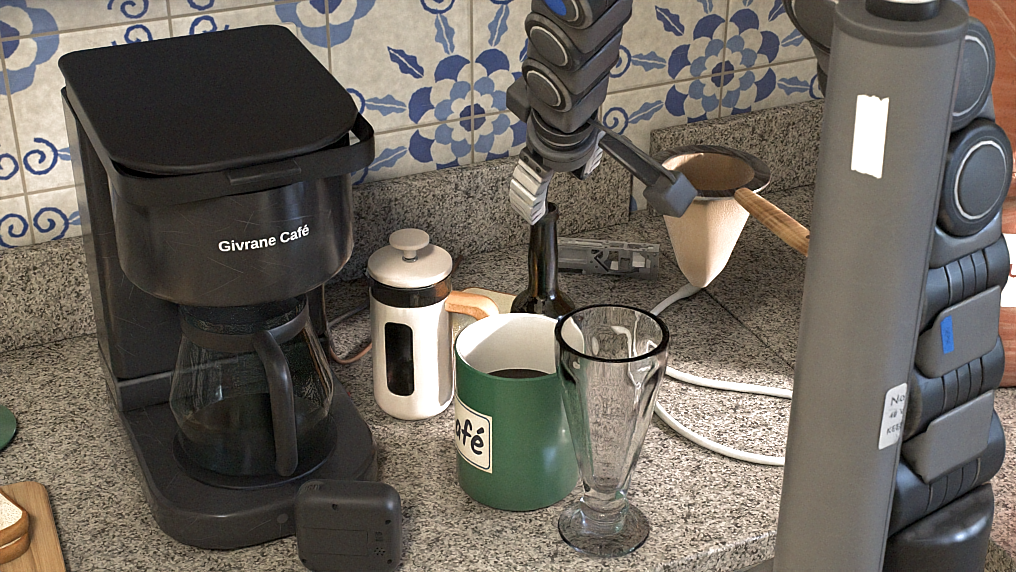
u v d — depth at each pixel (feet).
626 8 3.000
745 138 5.661
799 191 5.850
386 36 4.957
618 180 5.509
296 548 3.998
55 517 4.111
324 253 3.717
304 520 3.812
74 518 4.108
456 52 5.088
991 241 2.525
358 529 3.811
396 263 4.326
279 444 3.814
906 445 2.597
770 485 4.238
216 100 3.761
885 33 1.975
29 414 4.535
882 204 2.086
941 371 2.536
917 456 2.595
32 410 4.553
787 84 5.721
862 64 2.011
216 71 3.927
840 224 2.128
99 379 4.699
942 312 2.489
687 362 4.788
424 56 5.046
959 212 2.431
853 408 2.248
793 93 5.752
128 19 4.586
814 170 5.870
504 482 4.071
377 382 4.473
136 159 3.460
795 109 5.707
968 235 2.487
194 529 3.936
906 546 2.652
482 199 5.306
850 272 2.149
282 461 3.837
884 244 2.115
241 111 3.702
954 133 2.401
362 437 4.206
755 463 4.326
